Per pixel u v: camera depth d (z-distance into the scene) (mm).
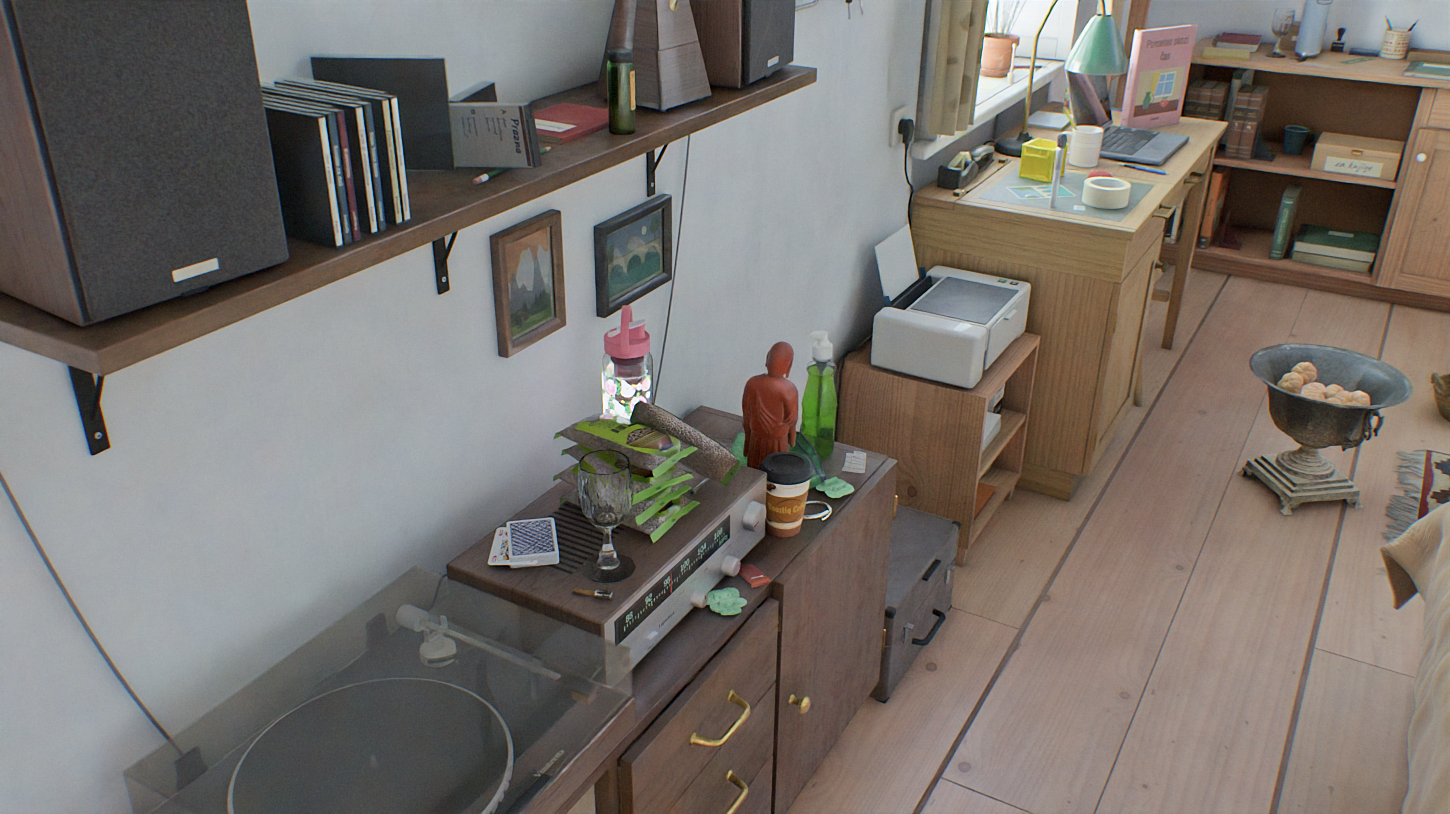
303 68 1325
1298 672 2589
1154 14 4808
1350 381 3201
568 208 1806
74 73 889
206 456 1334
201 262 1012
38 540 1183
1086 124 3442
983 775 2305
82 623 1237
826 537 1899
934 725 2425
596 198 1863
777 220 2430
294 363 1412
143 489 1273
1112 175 3090
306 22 1314
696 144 2086
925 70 2925
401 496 1631
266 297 1054
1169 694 2519
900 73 2811
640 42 1607
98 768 1309
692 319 2220
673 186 2052
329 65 1305
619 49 1487
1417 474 3331
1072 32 3826
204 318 1003
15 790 1228
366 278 1480
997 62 3634
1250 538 3048
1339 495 3164
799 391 2734
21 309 996
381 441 1571
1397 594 2460
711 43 1726
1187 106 4532
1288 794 2276
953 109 2755
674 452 1659
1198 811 2234
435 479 1685
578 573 1584
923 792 2265
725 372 2388
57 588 1214
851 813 2216
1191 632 2705
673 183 2050
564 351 1885
